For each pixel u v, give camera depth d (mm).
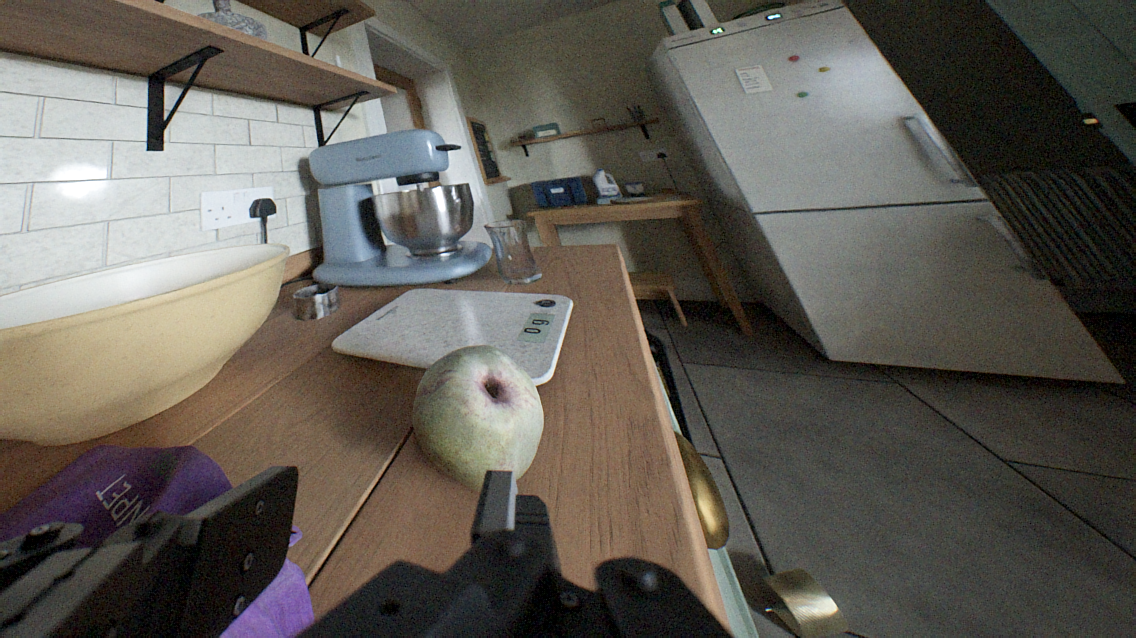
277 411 260
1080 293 1325
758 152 1357
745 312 1657
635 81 2188
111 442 250
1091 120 1022
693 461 255
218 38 476
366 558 148
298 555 153
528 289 446
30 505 194
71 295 389
